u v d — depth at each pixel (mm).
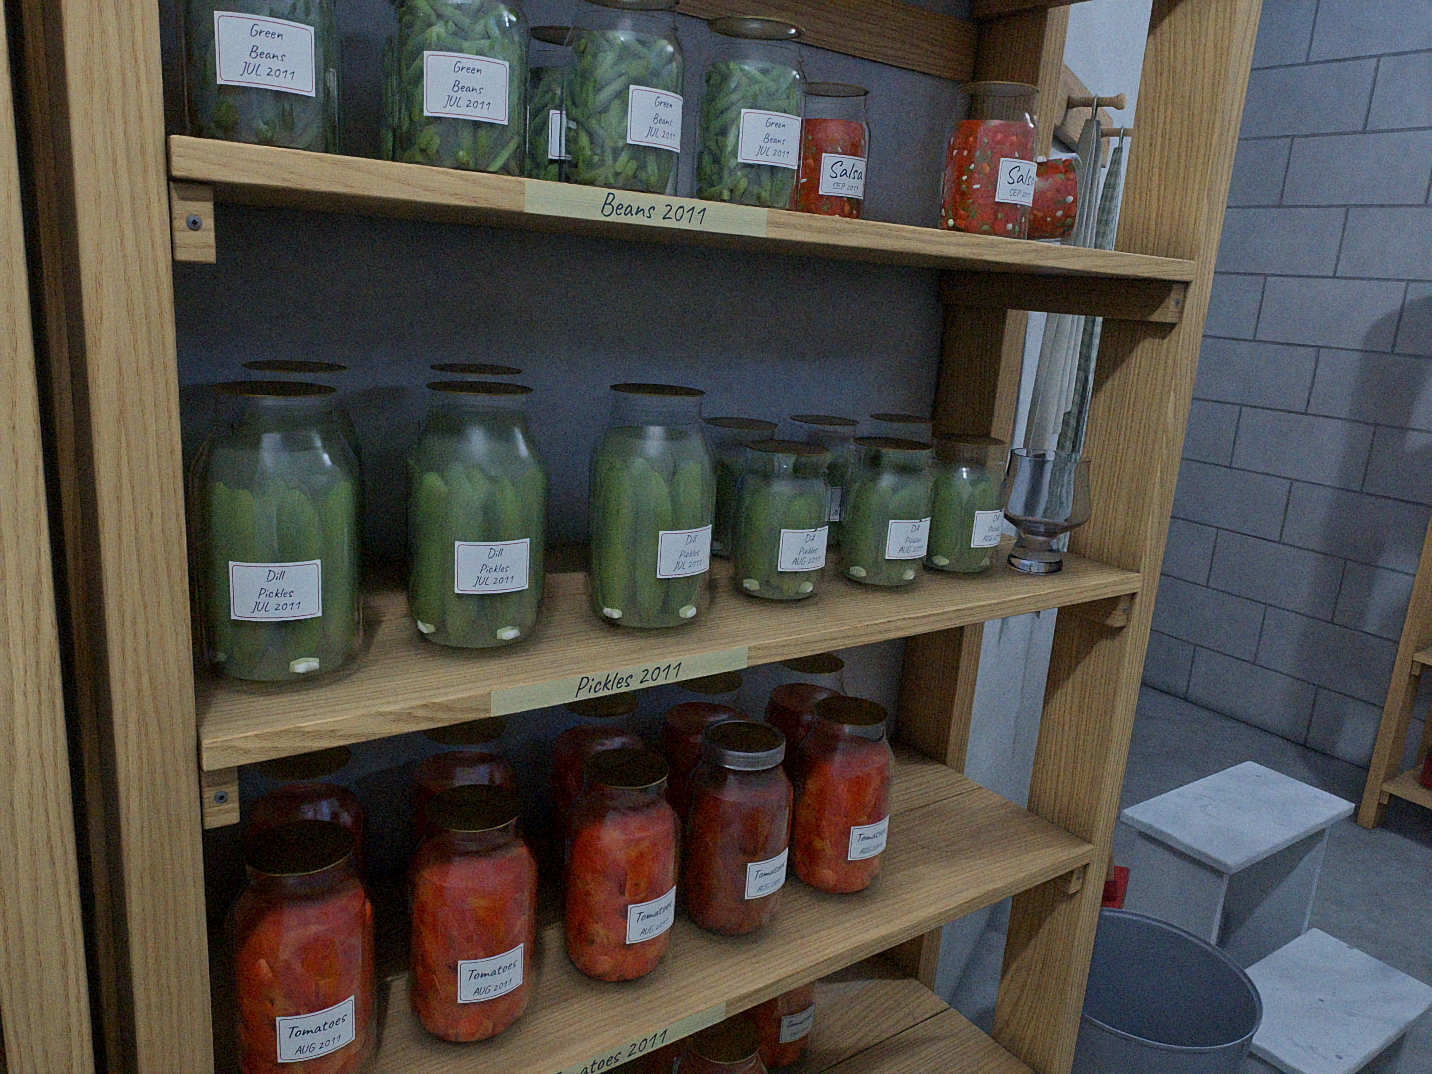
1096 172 1455
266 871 664
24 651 501
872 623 836
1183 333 997
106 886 750
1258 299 3318
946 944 1864
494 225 827
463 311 897
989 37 1145
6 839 516
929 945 1359
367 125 818
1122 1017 1609
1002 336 1165
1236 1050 1330
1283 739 3364
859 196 953
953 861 1070
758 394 1102
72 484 679
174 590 533
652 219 636
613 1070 1167
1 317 465
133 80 473
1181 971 1552
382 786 959
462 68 599
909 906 986
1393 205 2990
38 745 514
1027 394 1654
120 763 538
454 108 603
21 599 495
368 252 841
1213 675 3545
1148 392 1029
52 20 483
